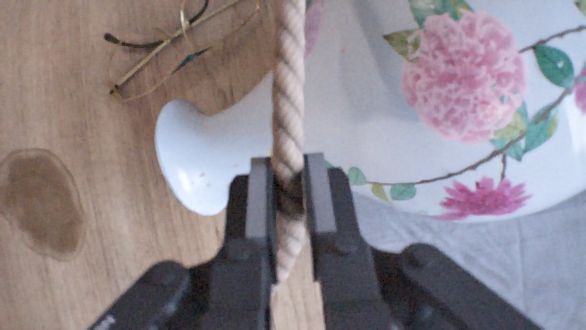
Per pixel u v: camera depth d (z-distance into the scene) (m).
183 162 0.266
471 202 0.184
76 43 0.353
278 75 0.123
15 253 0.360
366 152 0.194
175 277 0.099
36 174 0.356
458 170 0.171
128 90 0.347
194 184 0.272
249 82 0.337
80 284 0.352
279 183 0.133
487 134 0.156
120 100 0.348
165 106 0.278
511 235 0.315
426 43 0.155
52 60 0.356
